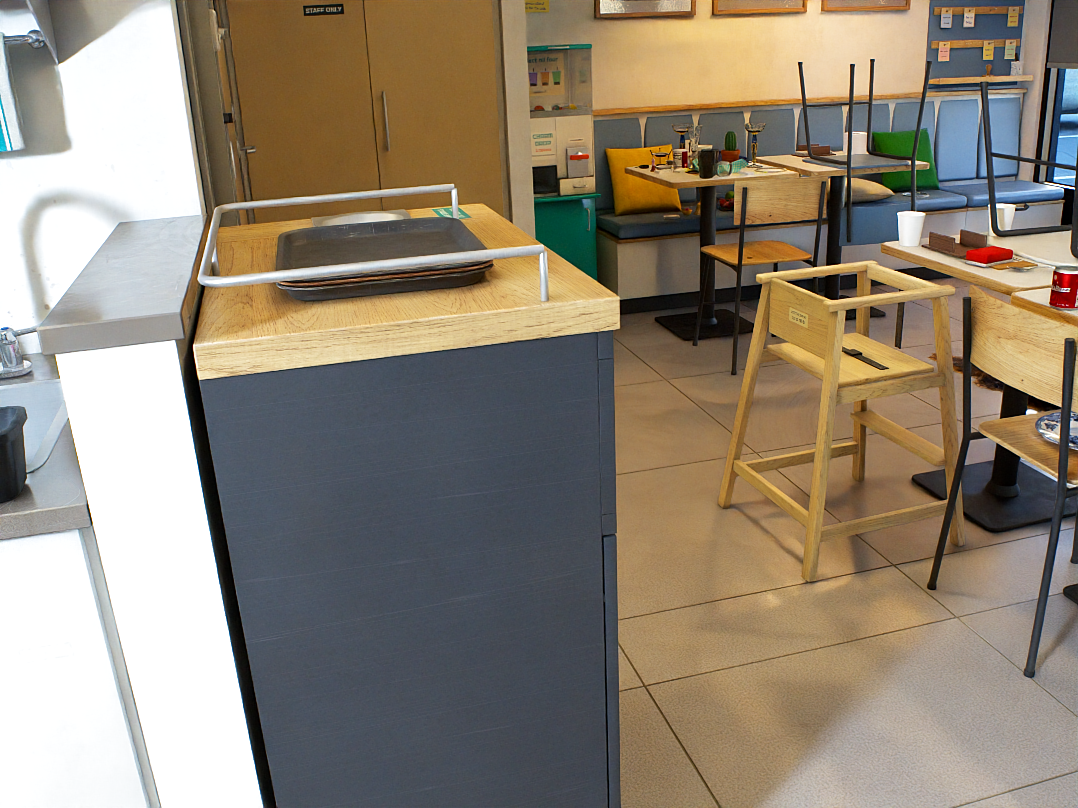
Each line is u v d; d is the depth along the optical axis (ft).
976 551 8.792
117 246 4.564
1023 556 8.666
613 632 4.339
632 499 10.097
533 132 15.383
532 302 3.772
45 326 3.257
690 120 17.084
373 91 13.437
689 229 16.211
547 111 15.359
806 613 8.004
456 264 3.952
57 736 3.836
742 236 12.918
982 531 9.129
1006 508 9.420
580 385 3.893
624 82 16.774
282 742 4.074
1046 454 7.100
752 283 16.912
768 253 13.704
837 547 8.986
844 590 8.300
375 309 3.777
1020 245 9.080
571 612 4.237
